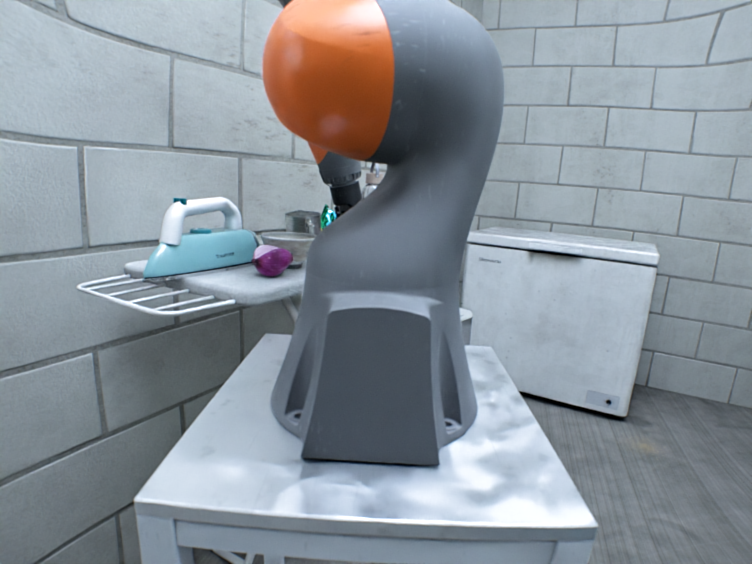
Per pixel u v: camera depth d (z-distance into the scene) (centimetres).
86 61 88.2
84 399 99.7
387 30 38.2
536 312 231.3
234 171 128.3
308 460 42.5
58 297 91.5
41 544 97.3
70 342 95.1
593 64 250.0
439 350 47.0
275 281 88.1
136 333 109.7
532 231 265.8
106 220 98.2
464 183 45.0
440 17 40.0
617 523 151.3
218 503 35.8
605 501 163.2
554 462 44.6
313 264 47.1
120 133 97.3
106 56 91.2
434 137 43.2
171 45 103.6
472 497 38.8
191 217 118.3
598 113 253.8
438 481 40.7
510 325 238.7
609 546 140.5
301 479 39.7
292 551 36.4
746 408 243.5
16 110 80.3
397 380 40.4
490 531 35.8
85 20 87.2
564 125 263.4
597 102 252.9
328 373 40.3
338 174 109.6
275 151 141.0
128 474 112.6
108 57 91.6
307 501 37.0
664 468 184.5
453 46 40.1
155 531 35.8
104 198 96.9
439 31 39.6
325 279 45.6
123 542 113.8
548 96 264.6
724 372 245.7
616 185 256.5
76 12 86.0
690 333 251.3
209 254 90.5
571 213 270.4
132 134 99.9
